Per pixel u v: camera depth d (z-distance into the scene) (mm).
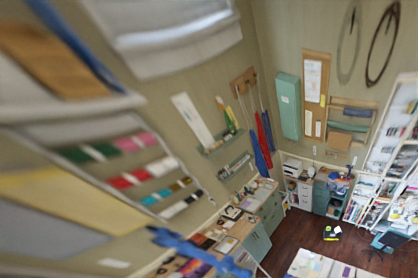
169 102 1410
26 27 1030
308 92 2078
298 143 2553
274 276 2523
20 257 1146
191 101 1524
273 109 2377
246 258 2151
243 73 1903
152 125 1348
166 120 1405
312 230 3093
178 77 1445
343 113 2024
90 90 1059
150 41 1299
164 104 1389
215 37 1638
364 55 1770
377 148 1906
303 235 3018
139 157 1319
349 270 1648
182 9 1507
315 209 3155
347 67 1846
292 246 2867
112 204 1252
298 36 1873
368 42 1725
